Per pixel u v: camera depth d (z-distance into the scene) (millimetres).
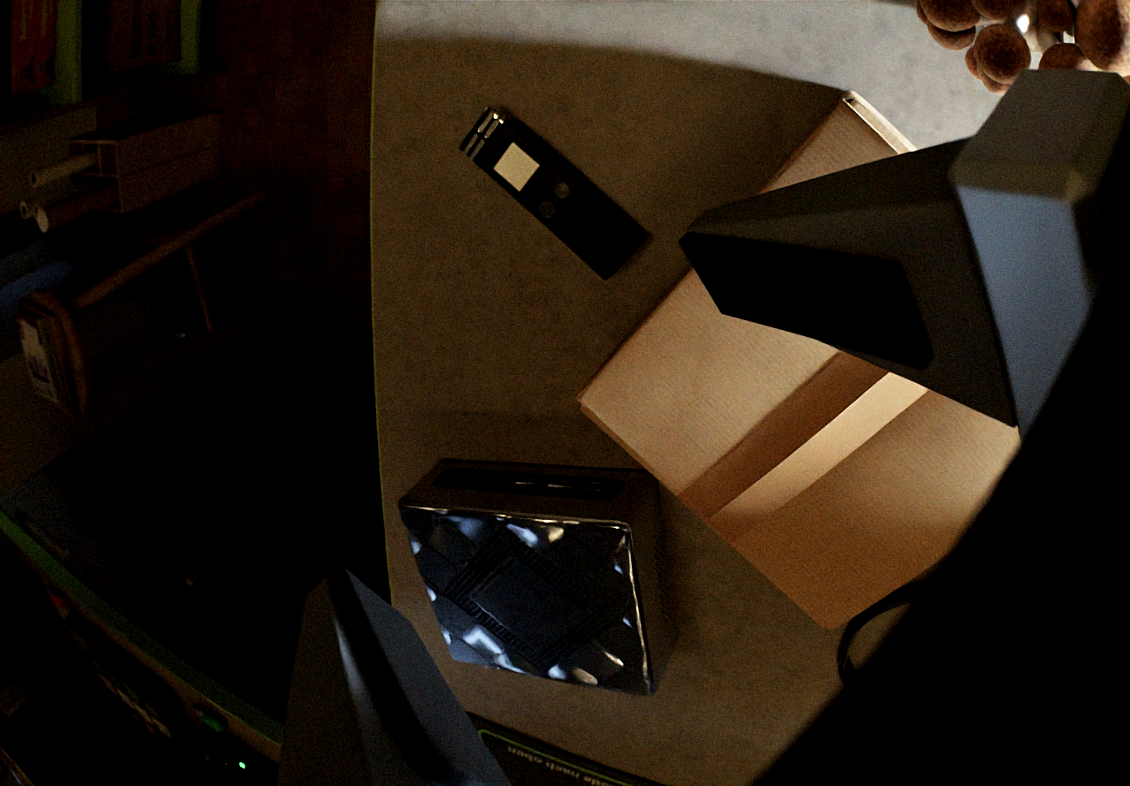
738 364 255
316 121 1488
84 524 1002
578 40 277
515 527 344
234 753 777
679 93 271
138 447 1201
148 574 938
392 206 349
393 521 451
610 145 293
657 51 267
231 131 1597
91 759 934
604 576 335
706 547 362
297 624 1311
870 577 267
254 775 784
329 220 1591
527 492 357
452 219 339
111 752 960
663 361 267
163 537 1011
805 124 256
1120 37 119
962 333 53
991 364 52
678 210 294
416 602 480
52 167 1254
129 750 975
